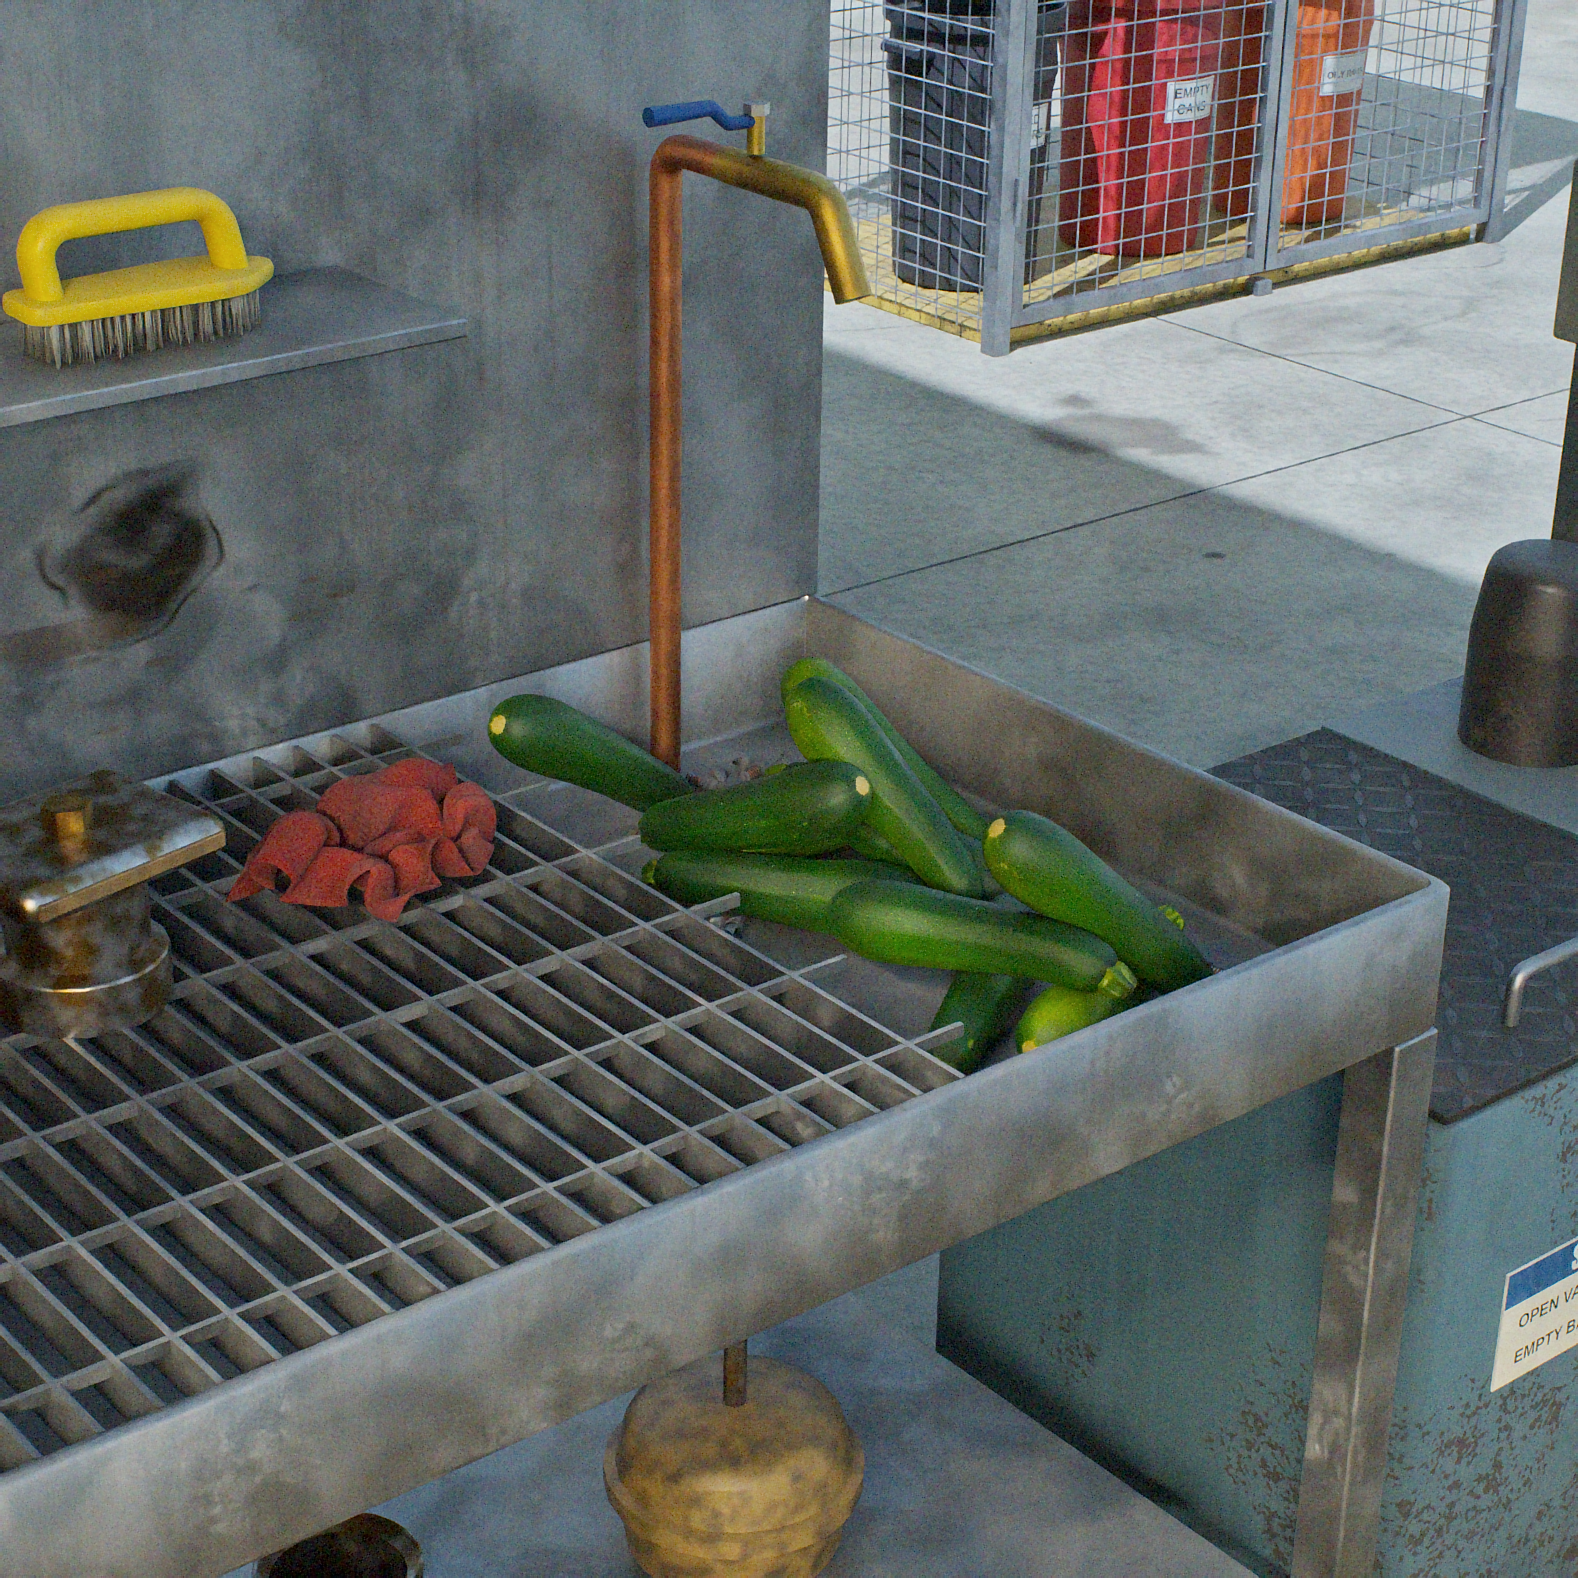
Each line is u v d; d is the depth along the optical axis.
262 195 1.868
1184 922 1.942
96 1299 1.469
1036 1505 2.170
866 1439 2.236
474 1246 1.483
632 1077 1.671
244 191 1.859
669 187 2.023
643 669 2.195
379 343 1.781
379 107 1.900
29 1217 1.512
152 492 1.888
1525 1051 2.137
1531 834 2.459
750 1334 1.580
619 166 2.032
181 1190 1.691
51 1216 1.665
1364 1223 1.935
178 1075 1.627
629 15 1.996
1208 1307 2.293
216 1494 1.382
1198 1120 1.767
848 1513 2.071
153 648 1.928
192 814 1.676
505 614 2.098
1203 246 6.485
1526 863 2.410
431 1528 2.135
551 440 2.073
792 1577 2.067
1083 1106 1.693
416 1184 1.574
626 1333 1.519
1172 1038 1.724
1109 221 6.363
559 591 2.122
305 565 1.980
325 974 1.732
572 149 2.003
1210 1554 2.124
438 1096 1.659
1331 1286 1.974
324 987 1.734
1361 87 6.617
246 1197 1.523
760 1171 1.545
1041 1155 1.684
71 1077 1.664
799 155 2.127
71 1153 1.724
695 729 2.248
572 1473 2.194
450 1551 2.113
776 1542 2.029
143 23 1.780
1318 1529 2.044
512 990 1.750
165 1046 1.705
